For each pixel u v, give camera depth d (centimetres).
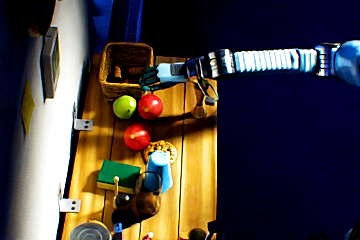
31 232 152.2
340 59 192.8
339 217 293.6
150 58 218.5
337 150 317.9
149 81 197.7
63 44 181.3
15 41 126.9
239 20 374.7
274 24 373.9
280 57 202.3
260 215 292.7
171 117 214.5
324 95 340.6
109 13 272.0
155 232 187.2
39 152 157.0
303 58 203.9
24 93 137.0
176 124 212.7
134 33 278.3
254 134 322.1
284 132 323.7
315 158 314.3
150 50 221.3
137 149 202.2
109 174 195.1
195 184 198.3
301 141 320.5
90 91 220.2
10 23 122.1
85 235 165.9
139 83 201.1
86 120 211.8
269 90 341.1
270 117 329.4
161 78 196.7
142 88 197.7
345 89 344.1
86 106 216.0
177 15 375.1
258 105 334.2
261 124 326.3
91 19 236.1
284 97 338.5
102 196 194.1
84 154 203.5
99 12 272.1
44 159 163.7
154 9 377.6
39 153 157.0
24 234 144.7
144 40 325.2
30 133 145.7
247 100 336.0
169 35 364.2
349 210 296.2
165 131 210.7
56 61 158.3
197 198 195.1
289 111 332.5
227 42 362.6
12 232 133.1
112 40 274.9
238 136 320.8
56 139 179.3
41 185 161.6
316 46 205.8
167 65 198.2
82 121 211.5
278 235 286.6
